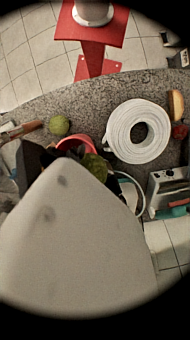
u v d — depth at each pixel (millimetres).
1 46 756
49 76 933
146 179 324
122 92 218
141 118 194
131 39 572
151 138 217
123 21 137
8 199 598
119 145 236
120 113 201
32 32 662
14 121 319
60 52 777
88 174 67
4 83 1030
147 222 338
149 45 553
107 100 236
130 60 695
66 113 275
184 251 175
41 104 274
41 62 857
